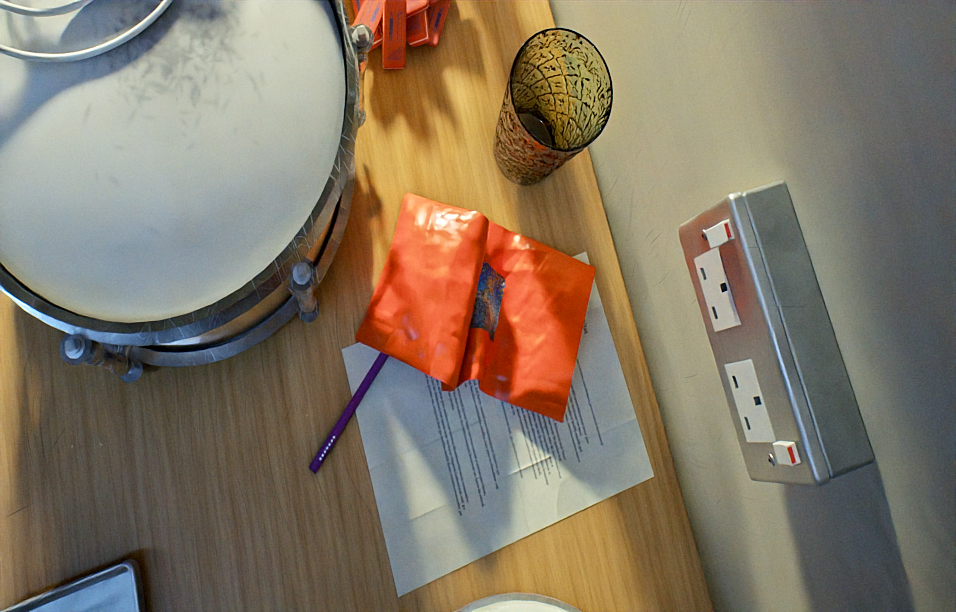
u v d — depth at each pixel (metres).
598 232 0.786
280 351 0.723
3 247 0.532
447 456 0.721
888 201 0.451
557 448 0.735
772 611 0.666
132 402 0.699
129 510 0.680
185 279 0.542
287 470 0.702
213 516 0.687
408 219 0.745
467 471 0.721
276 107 0.576
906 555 0.495
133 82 0.567
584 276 0.753
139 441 0.693
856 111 0.462
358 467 0.710
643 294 0.794
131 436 0.693
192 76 0.573
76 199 0.545
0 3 0.549
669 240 0.717
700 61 0.612
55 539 0.669
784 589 0.640
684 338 0.725
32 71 0.560
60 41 0.567
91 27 0.572
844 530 0.549
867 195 0.466
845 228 0.489
